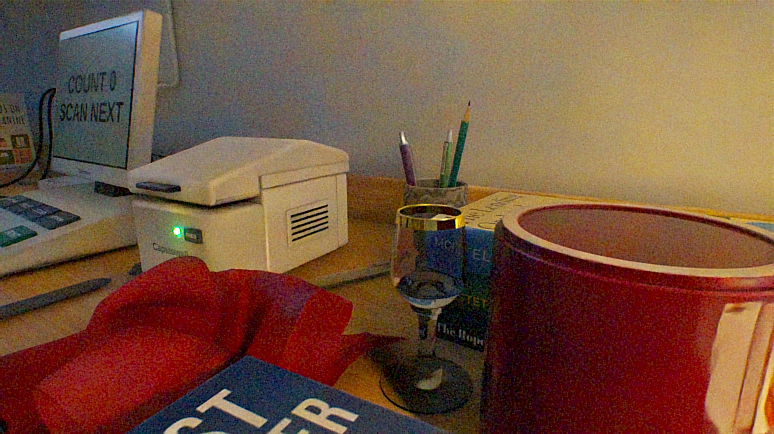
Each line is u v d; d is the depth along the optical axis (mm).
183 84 894
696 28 422
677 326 119
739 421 124
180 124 930
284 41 718
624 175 483
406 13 587
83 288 389
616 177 487
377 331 326
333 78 678
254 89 781
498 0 518
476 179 581
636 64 455
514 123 538
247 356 177
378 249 520
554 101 507
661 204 449
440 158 604
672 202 463
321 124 711
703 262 132
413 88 605
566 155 512
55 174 1138
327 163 472
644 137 465
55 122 654
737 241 153
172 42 871
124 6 953
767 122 407
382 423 139
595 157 495
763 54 399
